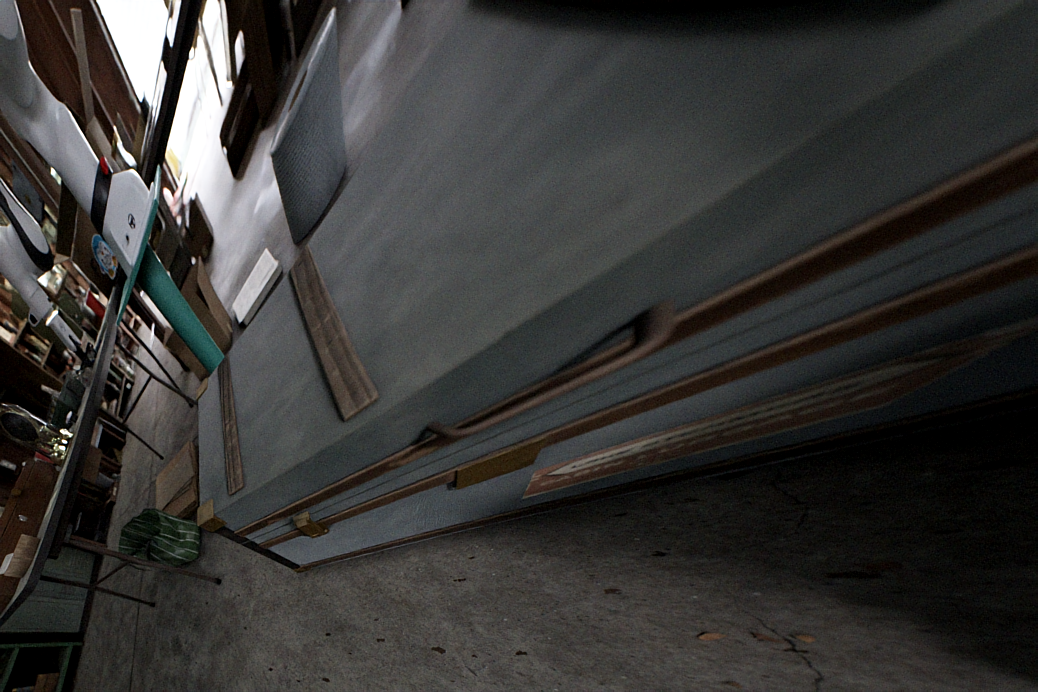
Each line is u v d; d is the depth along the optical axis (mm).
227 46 2712
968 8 165
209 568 1176
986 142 189
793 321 245
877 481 378
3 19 677
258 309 1570
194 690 1012
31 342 3616
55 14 2539
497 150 277
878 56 172
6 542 729
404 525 508
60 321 1022
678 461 379
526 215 239
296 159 1231
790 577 379
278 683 751
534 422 295
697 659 389
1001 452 361
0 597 699
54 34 2579
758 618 380
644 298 213
